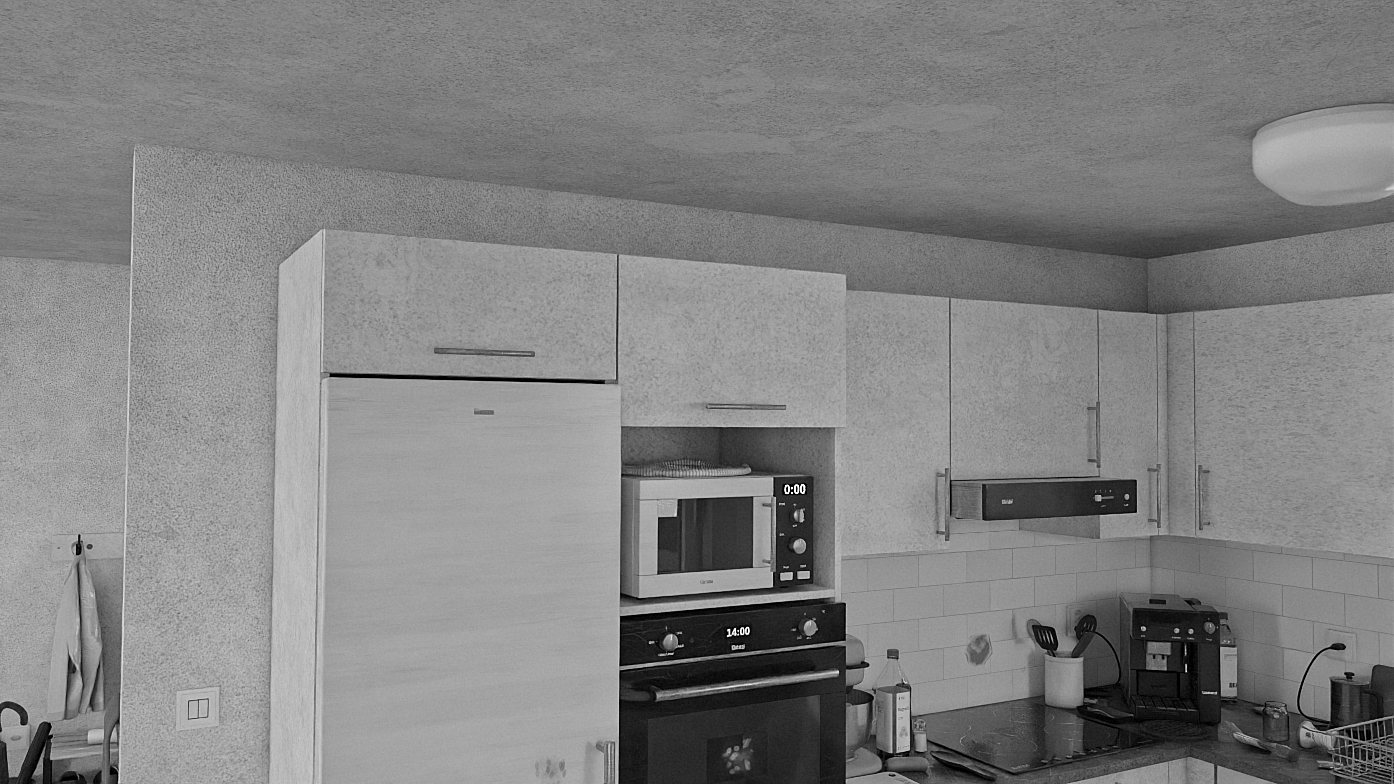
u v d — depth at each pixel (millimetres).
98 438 4218
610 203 2939
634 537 2366
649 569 2354
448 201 2723
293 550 2243
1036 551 3657
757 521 2491
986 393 3122
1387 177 2075
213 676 2434
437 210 2709
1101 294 3859
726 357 2427
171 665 2394
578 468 2211
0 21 1664
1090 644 3770
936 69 1864
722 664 2397
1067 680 3484
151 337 2392
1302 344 3111
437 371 2110
